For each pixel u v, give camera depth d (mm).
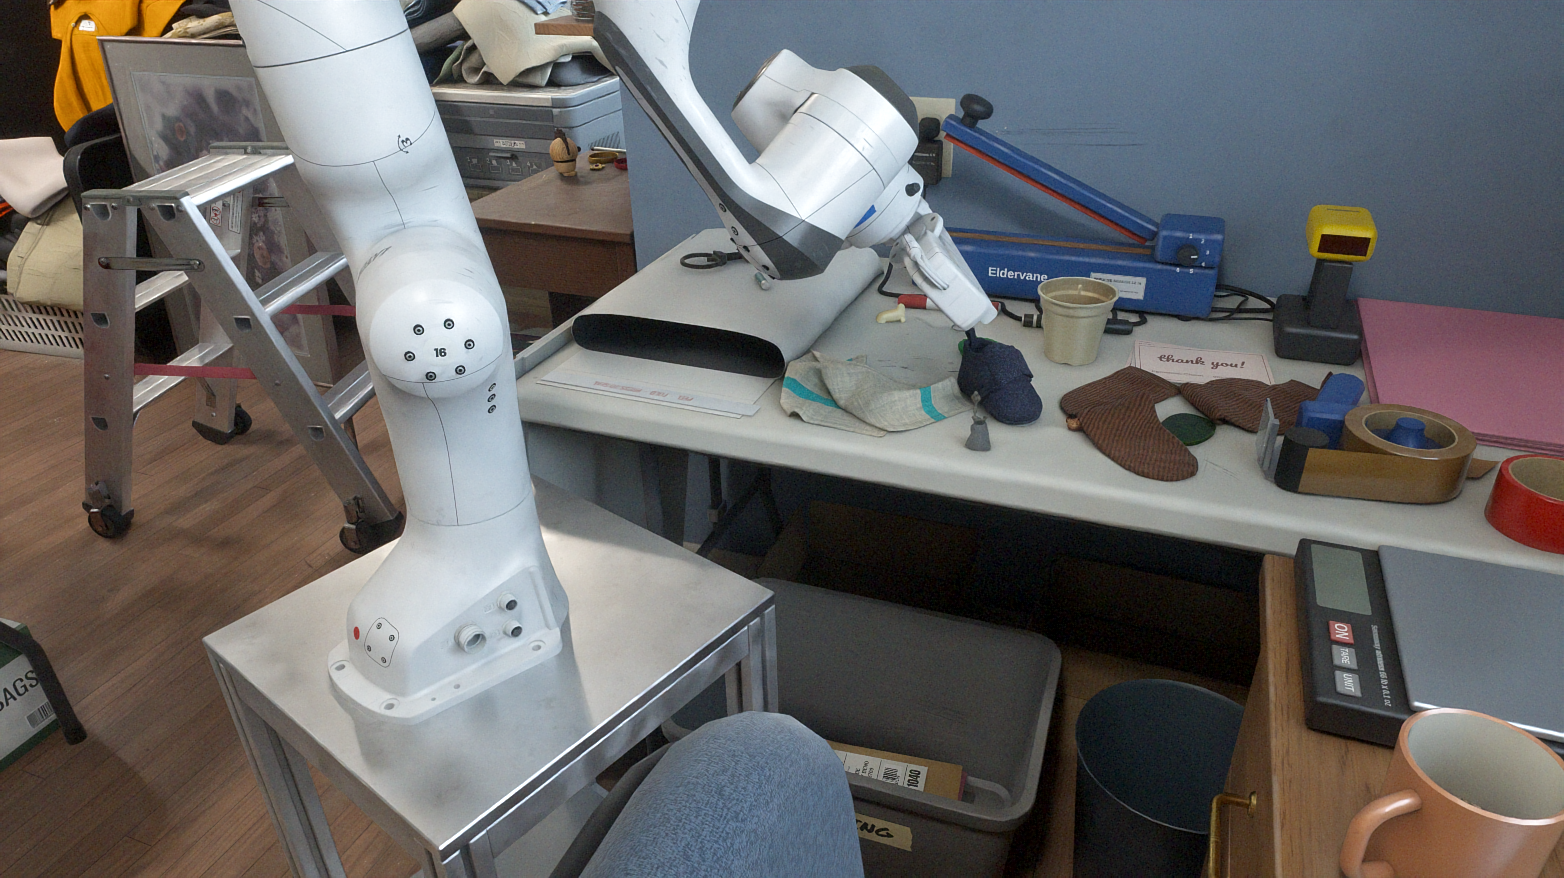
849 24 1478
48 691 1675
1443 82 1250
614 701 883
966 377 1146
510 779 809
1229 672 1691
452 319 721
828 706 1655
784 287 1324
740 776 339
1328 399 1045
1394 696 670
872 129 789
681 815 319
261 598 2075
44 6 3913
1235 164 1377
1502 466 910
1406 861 555
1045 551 1770
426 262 737
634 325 1368
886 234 919
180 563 2190
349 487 2171
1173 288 1319
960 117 1481
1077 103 1414
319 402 2089
